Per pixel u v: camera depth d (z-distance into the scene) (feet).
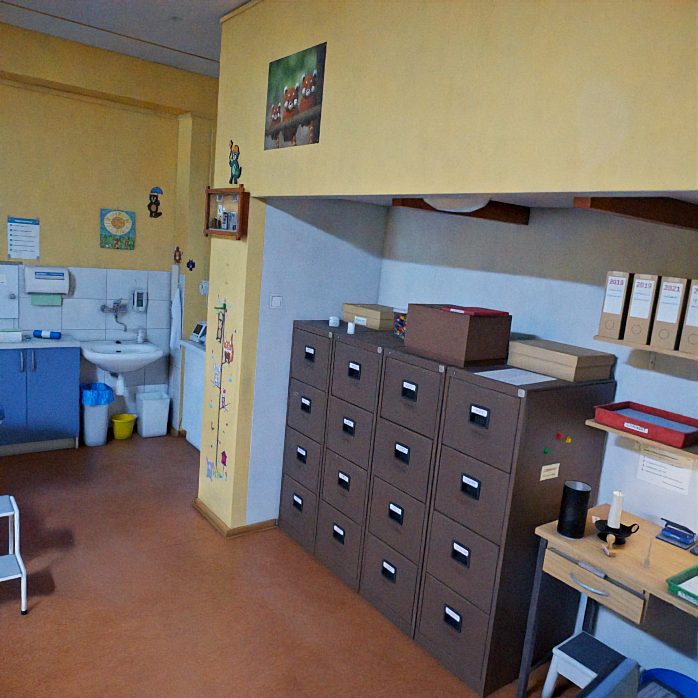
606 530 7.506
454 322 8.373
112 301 16.130
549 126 5.729
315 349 10.967
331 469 10.676
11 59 13.002
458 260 10.947
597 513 8.266
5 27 12.830
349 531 10.289
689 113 4.721
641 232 8.244
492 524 7.783
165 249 16.749
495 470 7.715
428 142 7.029
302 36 9.097
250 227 10.704
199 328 16.352
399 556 9.261
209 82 15.667
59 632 8.545
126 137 15.577
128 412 16.978
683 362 7.855
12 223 14.404
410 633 9.124
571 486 7.617
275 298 11.242
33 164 14.436
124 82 14.442
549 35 5.699
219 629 8.929
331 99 8.550
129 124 15.560
